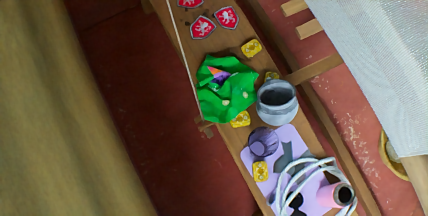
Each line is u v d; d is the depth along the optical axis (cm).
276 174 103.4
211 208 154.3
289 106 98.3
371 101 120.8
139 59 171.1
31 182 44.1
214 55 112.8
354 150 161.0
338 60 133.3
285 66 166.9
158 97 166.5
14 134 45.7
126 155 144.2
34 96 62.4
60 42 113.6
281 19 177.2
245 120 105.6
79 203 59.5
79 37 171.7
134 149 160.4
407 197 155.2
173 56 171.6
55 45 103.0
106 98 166.1
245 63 112.2
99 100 143.4
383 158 152.1
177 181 157.1
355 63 121.6
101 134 112.7
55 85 82.3
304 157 104.5
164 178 157.3
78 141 80.0
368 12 88.1
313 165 102.0
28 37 75.0
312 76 129.9
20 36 68.7
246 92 106.0
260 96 102.9
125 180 114.4
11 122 46.5
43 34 92.3
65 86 92.8
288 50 164.3
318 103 158.2
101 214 69.1
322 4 117.0
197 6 116.6
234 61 109.9
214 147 161.0
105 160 99.4
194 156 159.9
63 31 129.6
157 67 170.1
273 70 111.8
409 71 82.9
